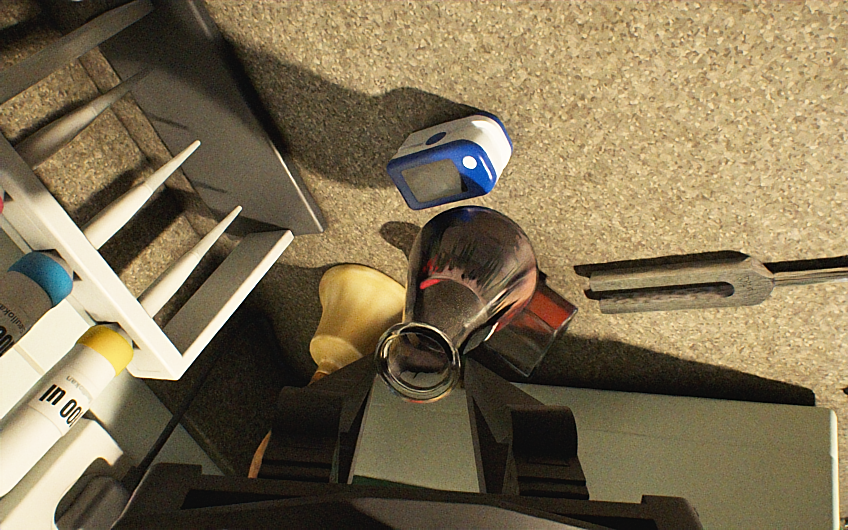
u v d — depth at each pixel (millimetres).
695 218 343
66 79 436
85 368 342
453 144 332
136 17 366
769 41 275
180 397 502
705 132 311
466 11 318
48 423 323
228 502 175
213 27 378
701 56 290
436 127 363
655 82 305
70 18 423
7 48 405
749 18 273
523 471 189
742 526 342
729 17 275
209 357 526
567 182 359
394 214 425
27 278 321
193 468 181
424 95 358
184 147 446
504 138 348
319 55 367
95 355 347
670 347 407
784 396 398
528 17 308
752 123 300
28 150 328
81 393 337
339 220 449
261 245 454
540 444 199
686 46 289
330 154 413
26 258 328
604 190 353
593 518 177
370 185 417
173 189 498
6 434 312
